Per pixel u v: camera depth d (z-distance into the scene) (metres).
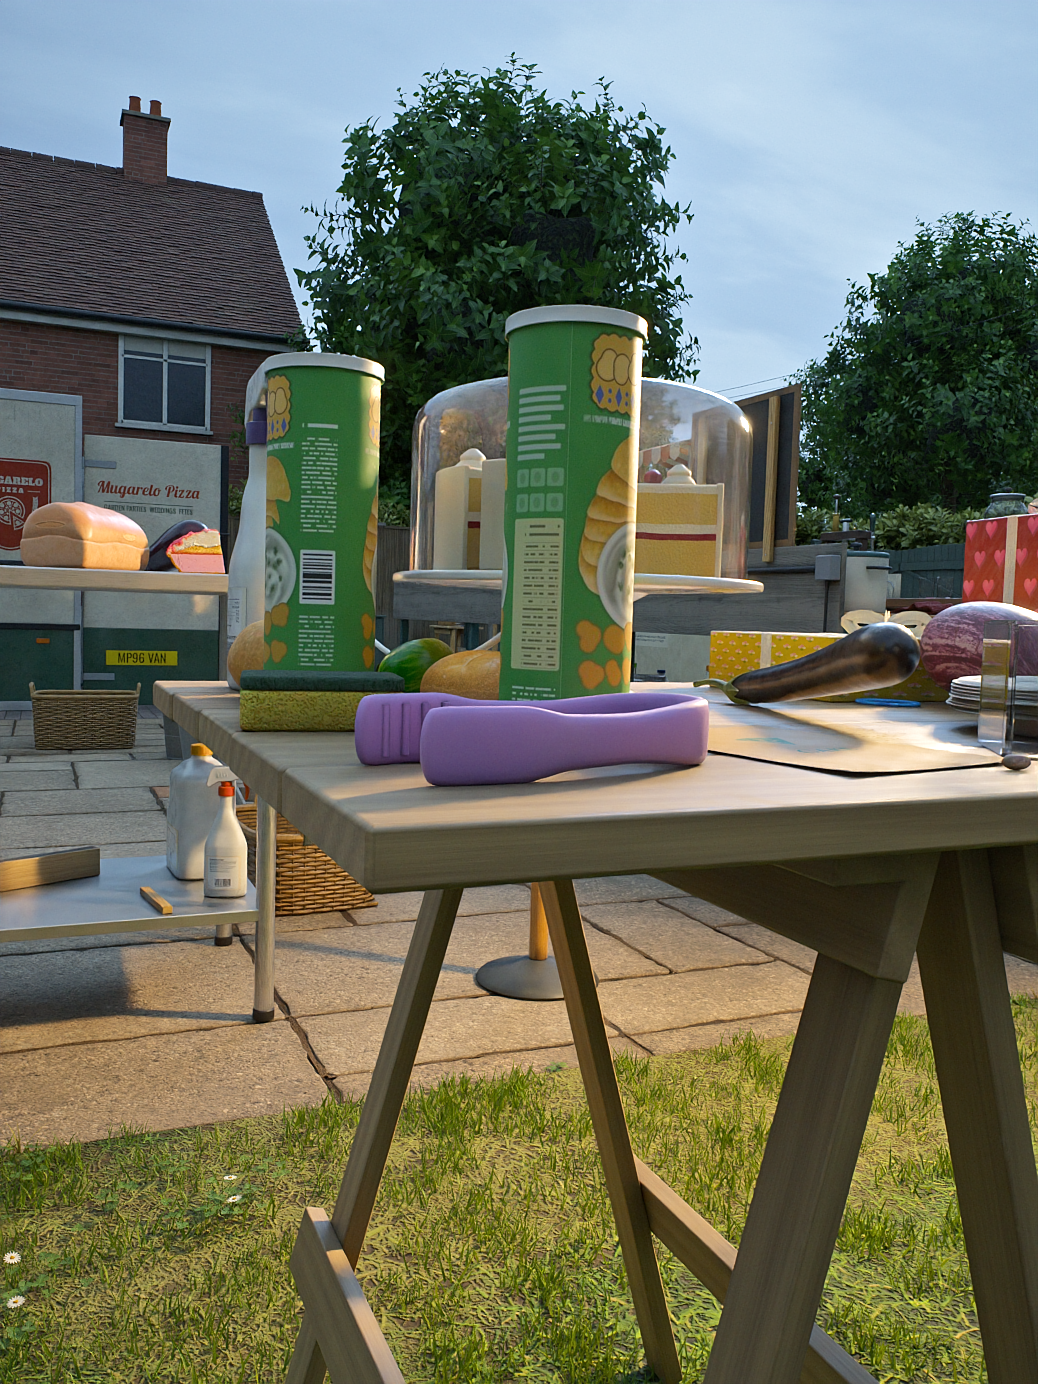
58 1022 2.162
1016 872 0.552
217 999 2.314
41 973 2.442
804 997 2.438
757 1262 0.557
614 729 0.494
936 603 3.910
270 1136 1.719
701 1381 1.195
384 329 14.609
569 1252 1.430
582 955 1.102
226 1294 1.321
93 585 1.995
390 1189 1.572
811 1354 0.899
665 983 2.502
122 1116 1.776
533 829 0.392
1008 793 0.486
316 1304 0.985
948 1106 0.616
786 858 0.437
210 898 2.254
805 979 2.560
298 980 2.448
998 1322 0.627
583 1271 1.389
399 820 0.379
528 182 14.222
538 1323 1.252
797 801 0.445
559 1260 1.412
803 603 3.713
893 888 0.517
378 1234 1.458
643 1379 1.196
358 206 15.413
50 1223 1.461
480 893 3.255
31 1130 1.720
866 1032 0.539
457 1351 1.205
